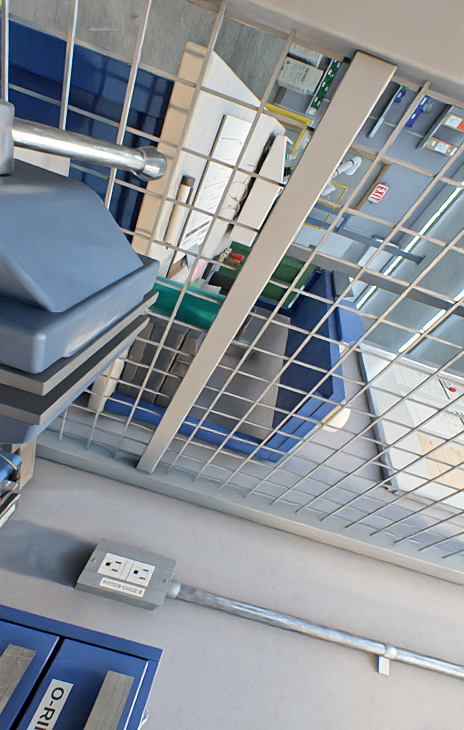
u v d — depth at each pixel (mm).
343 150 282
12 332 101
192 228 663
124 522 626
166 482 652
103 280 136
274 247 342
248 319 598
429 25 224
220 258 1272
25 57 425
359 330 936
